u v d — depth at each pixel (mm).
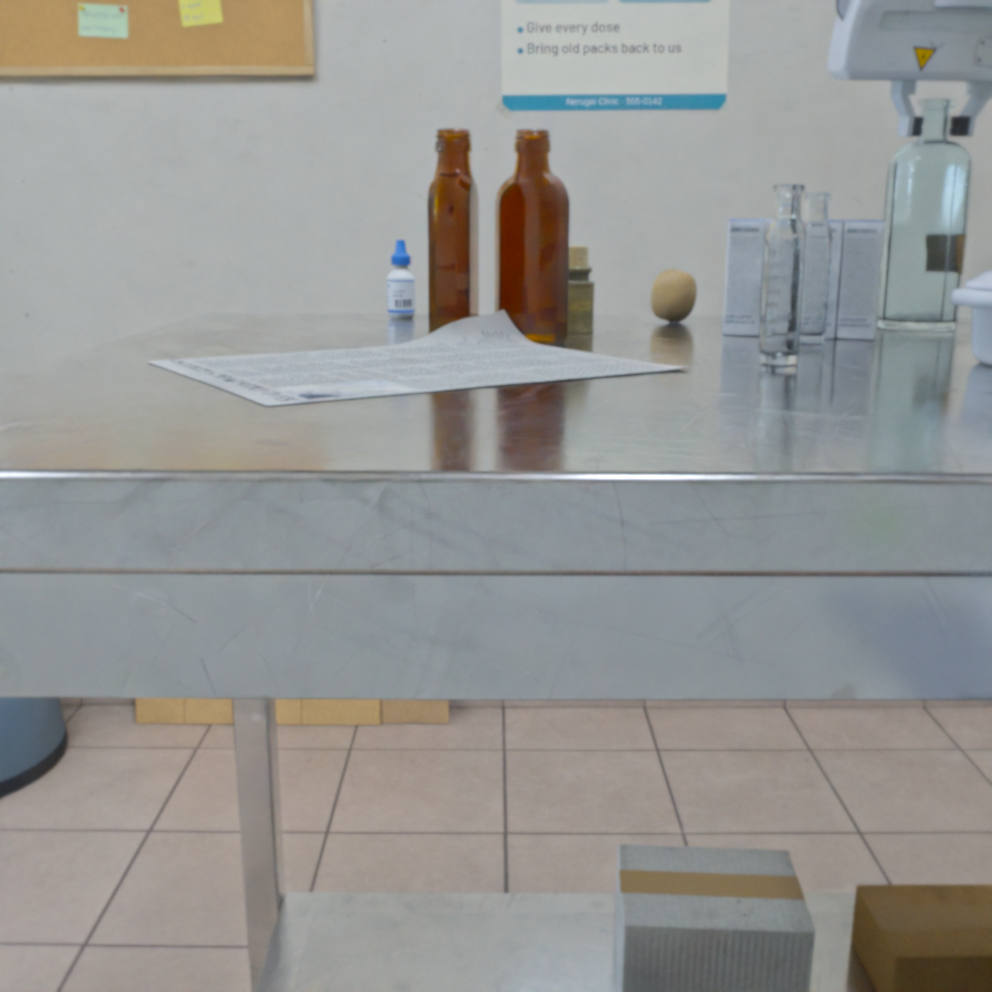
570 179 2034
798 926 1005
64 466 394
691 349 792
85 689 432
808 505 389
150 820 1833
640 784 1964
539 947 1144
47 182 2032
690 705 2280
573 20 1966
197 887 1646
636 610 425
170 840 1773
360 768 2018
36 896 1618
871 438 455
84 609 424
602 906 1215
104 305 2087
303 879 1670
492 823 1833
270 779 1176
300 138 2015
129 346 798
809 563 394
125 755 2060
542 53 1980
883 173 2032
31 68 1968
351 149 2020
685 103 2001
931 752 2085
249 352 760
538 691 433
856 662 431
